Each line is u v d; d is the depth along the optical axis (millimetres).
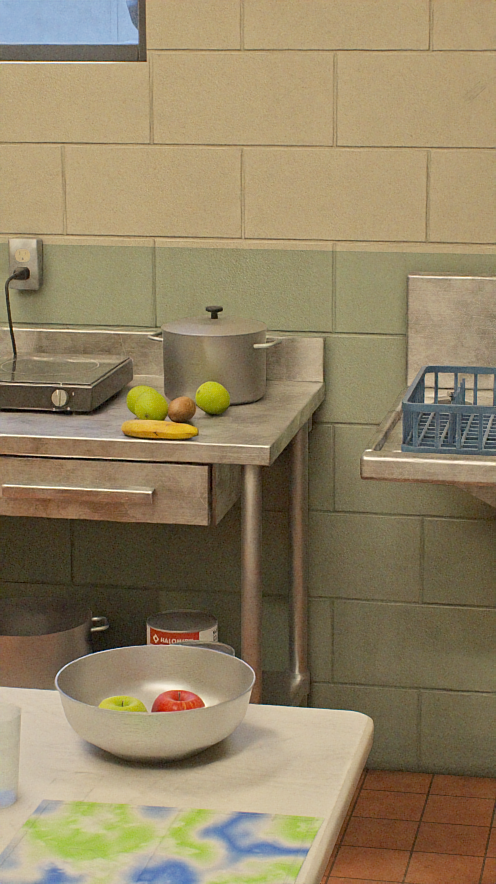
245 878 2293
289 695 4325
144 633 4570
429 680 4457
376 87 4187
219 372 4058
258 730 2755
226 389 4069
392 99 4186
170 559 4517
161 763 2637
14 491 3822
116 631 4583
